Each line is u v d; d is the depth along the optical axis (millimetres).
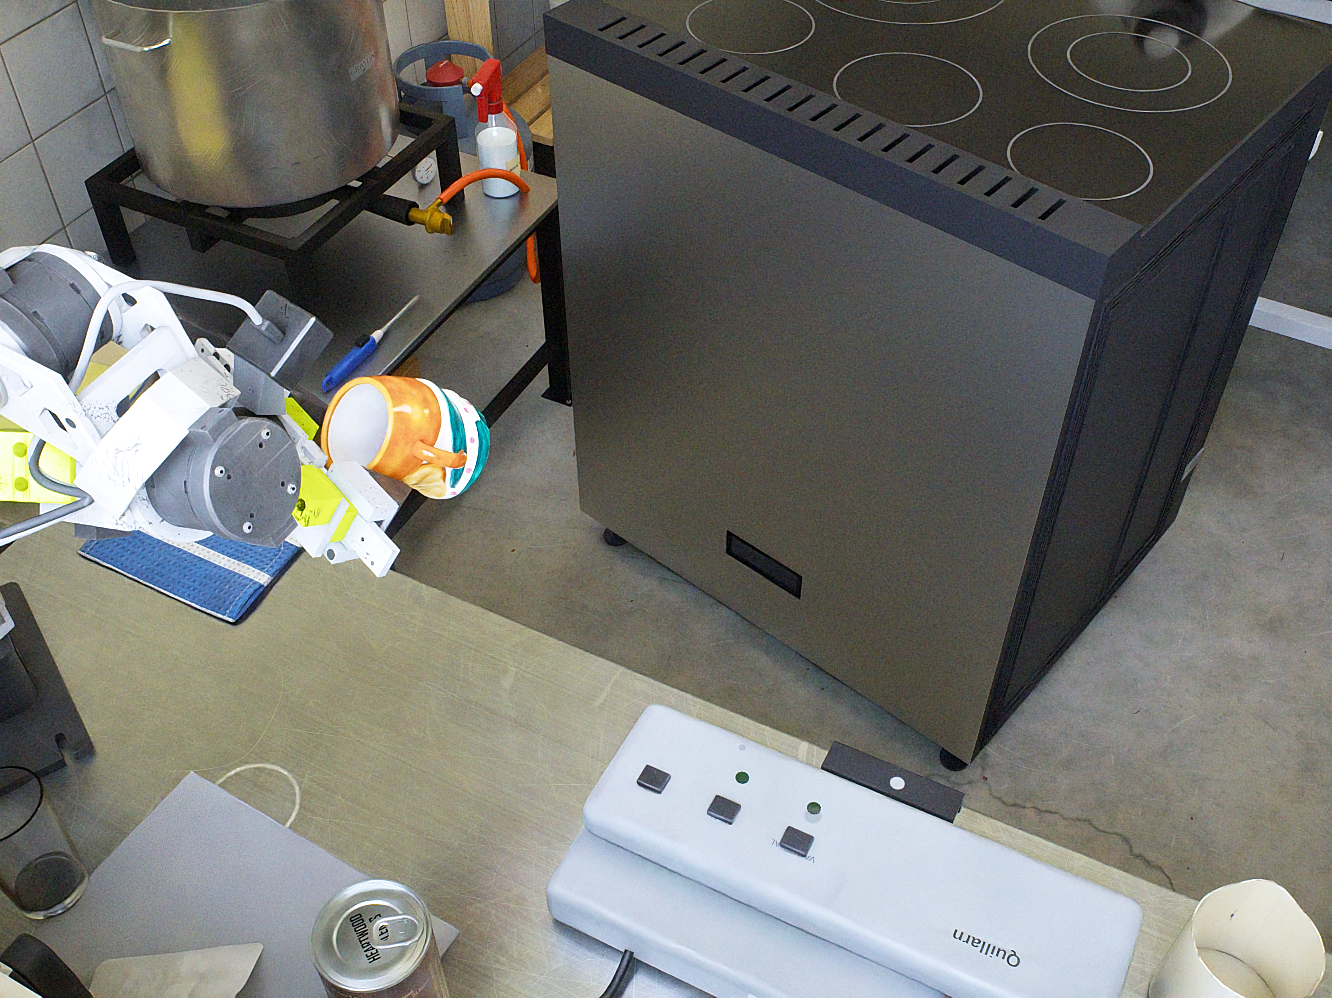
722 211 1640
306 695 1120
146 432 653
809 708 2085
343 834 1030
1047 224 1344
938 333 1512
